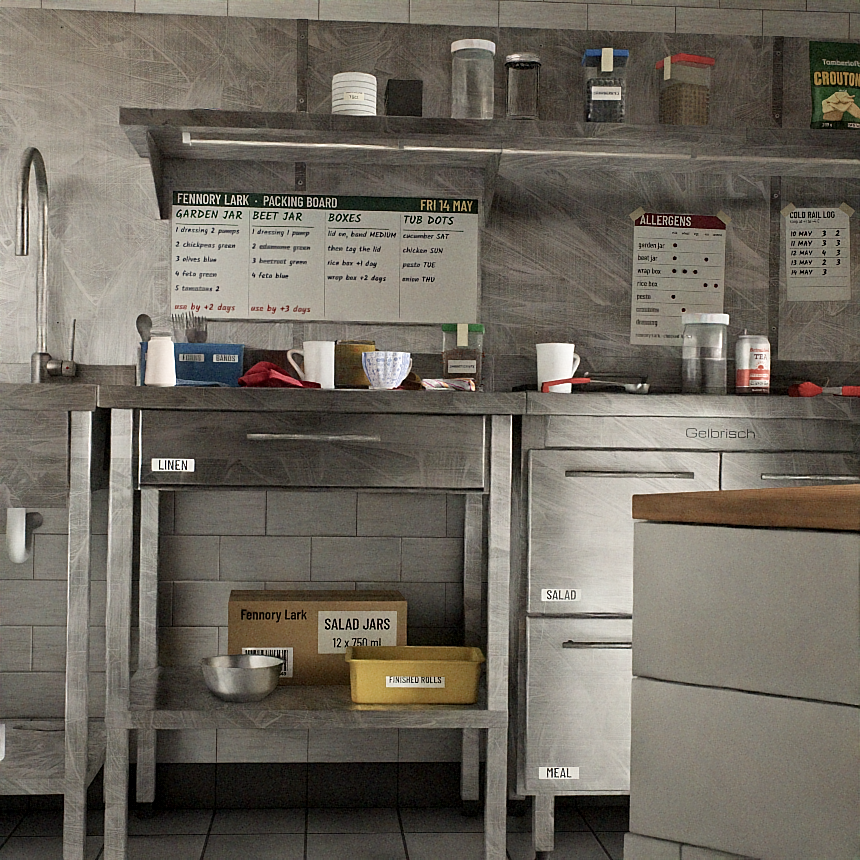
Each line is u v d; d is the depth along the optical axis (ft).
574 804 10.481
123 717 8.509
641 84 10.503
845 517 3.439
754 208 10.570
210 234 10.223
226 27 10.266
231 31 10.269
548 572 8.708
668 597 3.716
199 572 10.272
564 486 8.715
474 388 8.981
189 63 10.246
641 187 10.503
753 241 10.570
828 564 3.461
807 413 8.733
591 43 10.473
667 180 10.519
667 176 10.519
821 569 3.471
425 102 10.378
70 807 8.459
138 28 10.217
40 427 8.392
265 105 10.288
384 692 8.782
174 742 10.259
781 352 10.587
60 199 10.175
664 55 10.516
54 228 10.172
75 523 8.460
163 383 8.542
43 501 8.394
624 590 8.745
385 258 10.321
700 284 10.530
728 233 10.555
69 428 8.567
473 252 10.371
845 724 3.431
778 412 8.719
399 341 10.365
